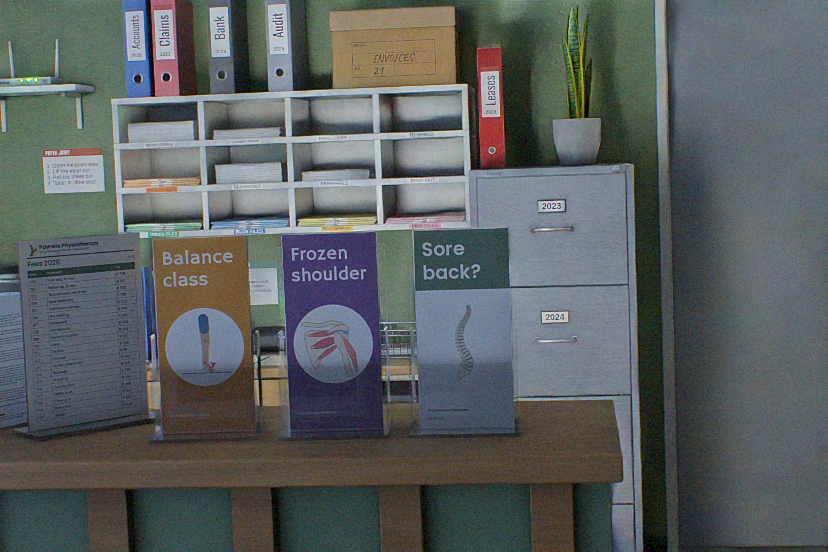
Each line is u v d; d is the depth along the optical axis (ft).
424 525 5.182
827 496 16.228
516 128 15.883
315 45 16.036
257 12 16.072
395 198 16.050
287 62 15.071
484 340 5.087
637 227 15.836
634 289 13.822
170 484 4.824
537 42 15.783
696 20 15.947
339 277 5.122
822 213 15.978
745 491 16.317
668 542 16.092
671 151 16.092
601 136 15.796
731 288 16.147
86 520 5.311
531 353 13.974
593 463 4.672
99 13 16.256
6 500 5.337
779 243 16.053
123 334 5.536
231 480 4.801
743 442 16.274
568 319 13.903
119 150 15.199
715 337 16.210
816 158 15.936
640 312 15.909
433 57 14.887
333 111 16.041
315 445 4.968
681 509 16.409
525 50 15.804
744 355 16.194
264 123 16.132
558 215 13.839
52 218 16.508
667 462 16.019
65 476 4.859
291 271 5.129
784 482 16.264
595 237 13.820
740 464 16.298
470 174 13.893
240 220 15.310
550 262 13.883
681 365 16.275
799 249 16.036
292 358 5.155
